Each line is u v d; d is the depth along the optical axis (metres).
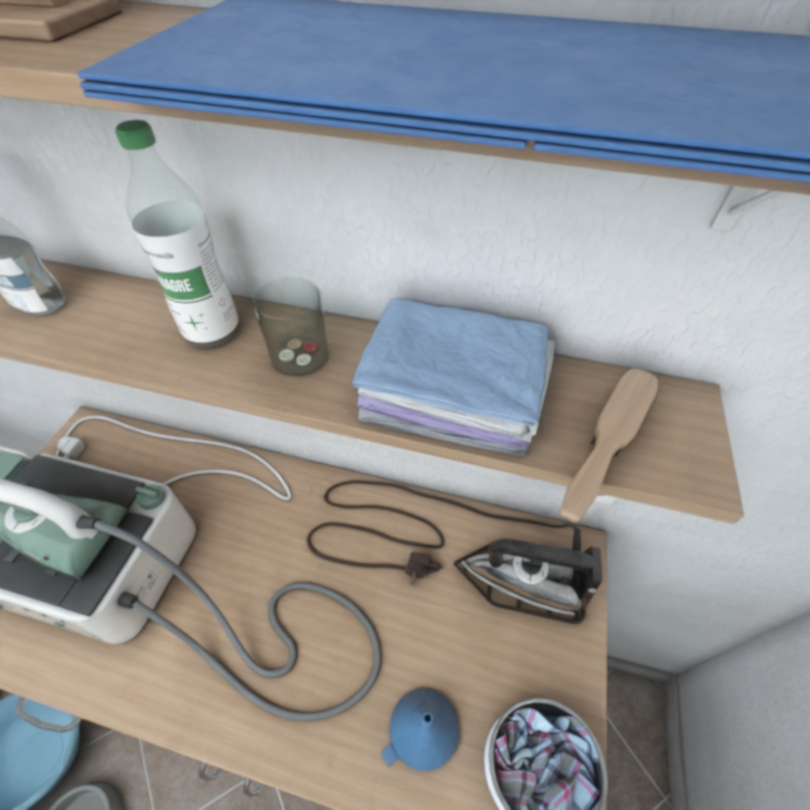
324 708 0.797
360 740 0.769
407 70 0.316
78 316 0.729
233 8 0.414
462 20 0.393
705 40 0.361
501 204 0.545
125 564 0.792
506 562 0.878
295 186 0.596
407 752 0.739
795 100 0.286
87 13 0.422
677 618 1.220
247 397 0.629
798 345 0.578
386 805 0.719
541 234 0.559
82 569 0.749
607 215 0.523
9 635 0.865
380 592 0.916
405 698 0.791
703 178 0.294
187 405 1.067
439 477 1.015
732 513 0.529
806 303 0.538
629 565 1.082
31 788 1.387
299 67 0.319
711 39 0.363
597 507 0.944
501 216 0.555
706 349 0.615
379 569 0.943
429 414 0.562
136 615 0.836
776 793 1.016
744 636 1.197
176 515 0.892
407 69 0.317
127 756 1.445
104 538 0.782
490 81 0.304
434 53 0.339
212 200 0.643
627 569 1.099
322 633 0.869
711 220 0.499
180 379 0.649
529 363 0.574
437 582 0.928
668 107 0.278
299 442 1.059
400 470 1.035
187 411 1.087
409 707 0.765
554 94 0.290
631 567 1.087
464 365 0.585
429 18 0.397
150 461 1.098
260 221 0.648
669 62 0.329
